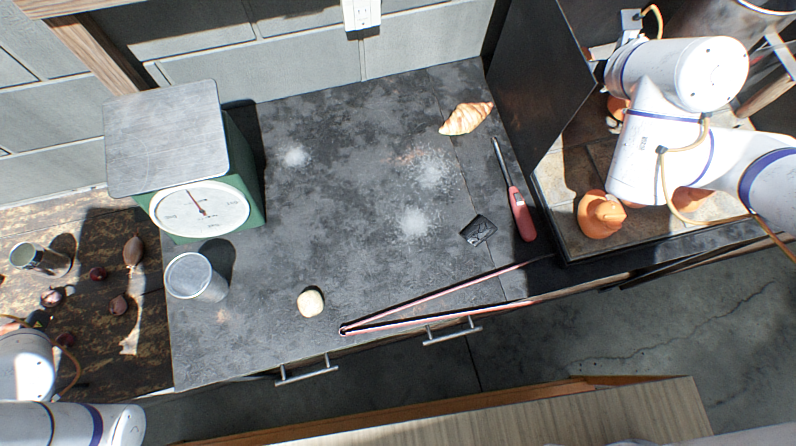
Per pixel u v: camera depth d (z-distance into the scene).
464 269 0.897
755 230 0.930
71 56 0.793
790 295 1.694
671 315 1.664
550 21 0.720
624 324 1.652
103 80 0.784
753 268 1.727
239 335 0.851
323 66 0.981
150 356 1.023
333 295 0.877
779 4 0.816
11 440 0.561
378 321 0.861
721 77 0.613
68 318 1.049
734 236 0.926
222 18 0.797
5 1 0.675
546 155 0.934
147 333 1.039
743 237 0.925
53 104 0.886
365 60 0.999
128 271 1.087
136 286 1.075
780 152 0.619
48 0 0.609
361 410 1.546
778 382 1.591
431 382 1.578
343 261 0.900
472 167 0.973
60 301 1.050
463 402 1.418
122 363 1.017
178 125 0.735
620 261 0.906
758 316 1.667
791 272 1.723
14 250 0.994
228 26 0.817
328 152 0.982
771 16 0.726
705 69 0.606
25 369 0.746
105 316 1.051
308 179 0.960
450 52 1.049
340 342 0.848
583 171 0.923
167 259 0.898
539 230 0.926
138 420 0.825
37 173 1.077
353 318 0.863
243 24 0.821
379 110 1.018
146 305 1.061
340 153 0.981
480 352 1.613
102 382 1.004
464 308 0.871
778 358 1.618
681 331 1.645
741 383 1.589
